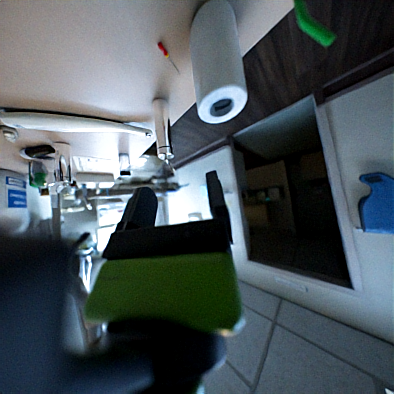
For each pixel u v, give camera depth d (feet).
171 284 0.211
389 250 3.288
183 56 0.422
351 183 3.704
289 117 5.542
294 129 6.727
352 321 3.788
